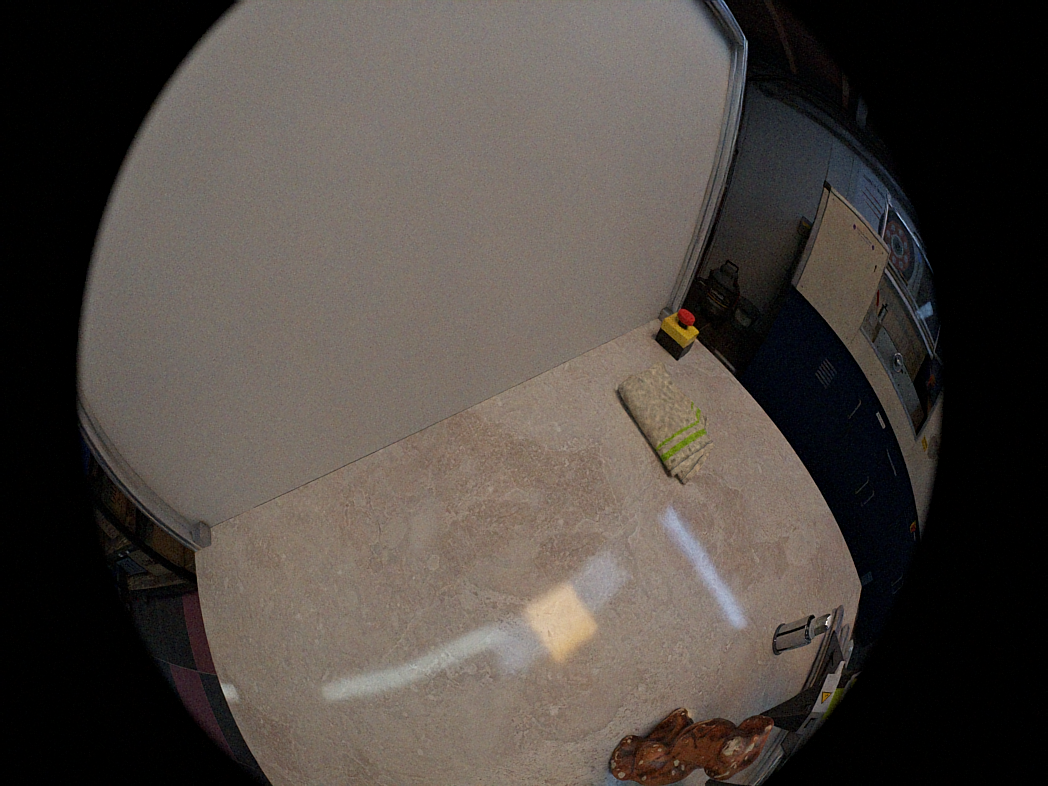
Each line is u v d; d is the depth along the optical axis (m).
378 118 0.126
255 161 0.088
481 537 0.284
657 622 0.218
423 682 0.173
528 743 0.134
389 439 0.338
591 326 0.449
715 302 1.900
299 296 0.171
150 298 0.060
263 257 0.133
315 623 0.185
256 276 0.136
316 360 0.214
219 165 0.067
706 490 0.326
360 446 0.314
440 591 0.241
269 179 0.104
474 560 0.267
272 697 0.093
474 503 0.309
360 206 0.162
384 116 0.127
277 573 0.205
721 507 0.307
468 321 0.298
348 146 0.128
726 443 0.381
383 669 0.174
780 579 0.212
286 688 0.113
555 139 0.206
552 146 0.210
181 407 0.121
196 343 0.117
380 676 0.167
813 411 0.845
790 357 0.953
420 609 0.225
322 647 0.169
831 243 0.507
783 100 0.692
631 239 0.363
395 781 0.075
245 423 0.189
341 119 0.111
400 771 0.088
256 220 0.114
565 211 0.271
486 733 0.142
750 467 0.349
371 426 0.306
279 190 0.114
